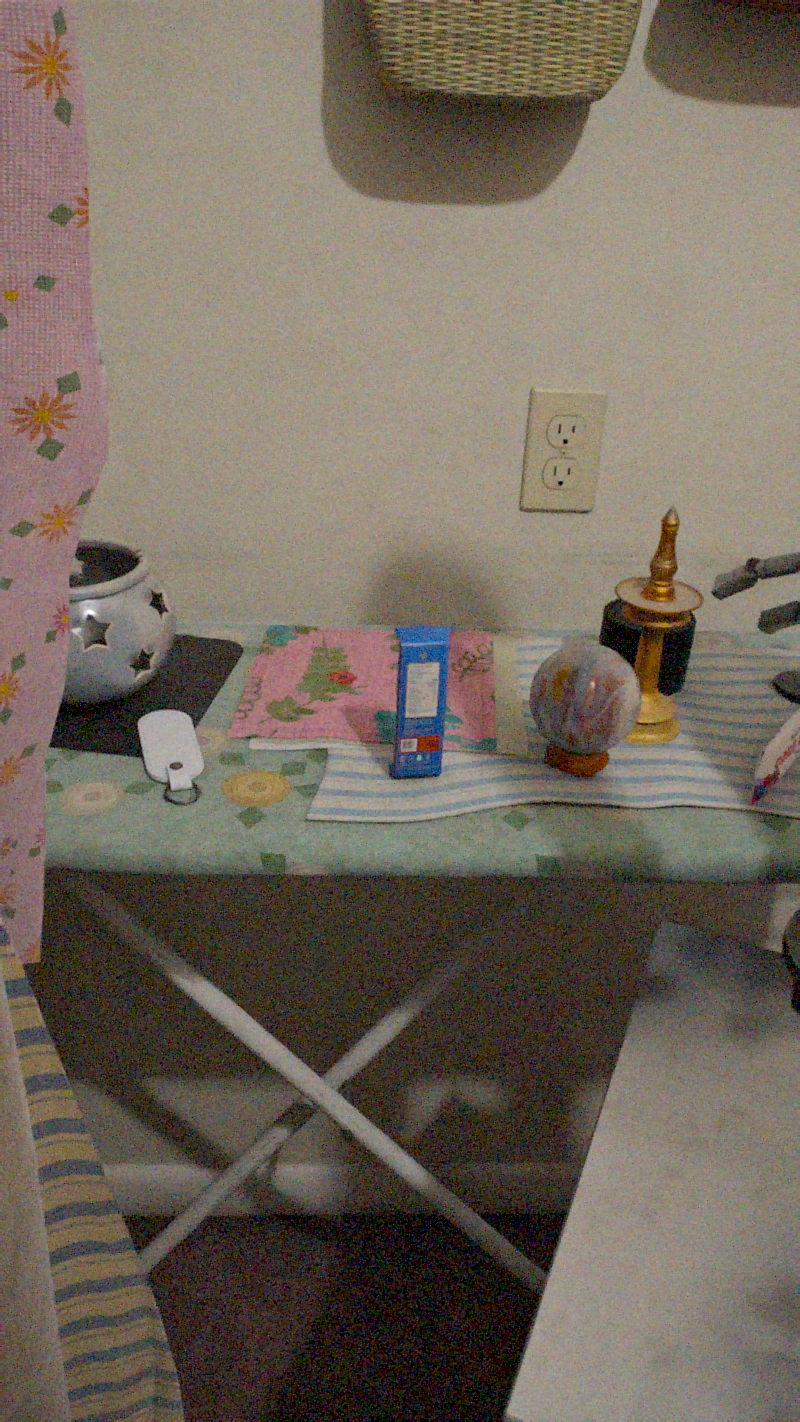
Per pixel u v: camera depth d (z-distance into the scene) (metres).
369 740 0.836
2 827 0.530
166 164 0.899
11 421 0.430
